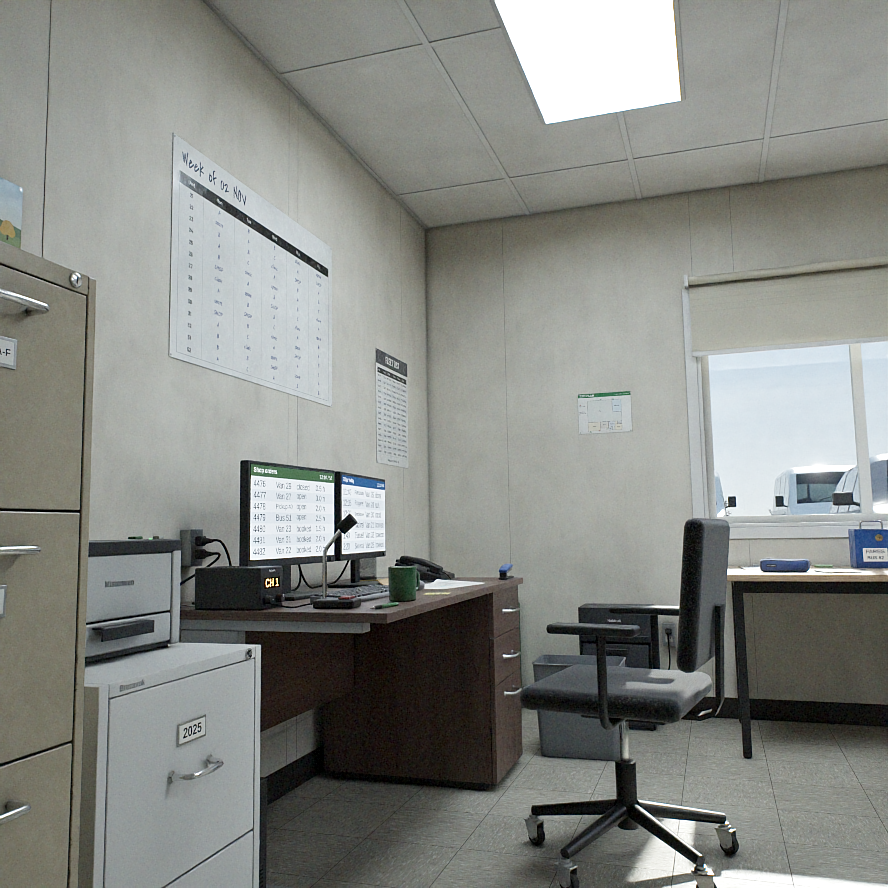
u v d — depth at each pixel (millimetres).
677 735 3721
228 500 2719
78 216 2129
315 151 3473
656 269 4363
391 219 4288
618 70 3165
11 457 1064
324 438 3416
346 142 3732
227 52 2853
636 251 4406
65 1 2125
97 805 1232
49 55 2065
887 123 3647
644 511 4260
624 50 3034
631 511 4280
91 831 1226
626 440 4324
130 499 2263
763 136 3745
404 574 2318
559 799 2866
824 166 4070
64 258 2075
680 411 4253
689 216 4339
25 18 1995
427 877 2239
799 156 3955
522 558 4435
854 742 3555
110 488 2190
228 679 1573
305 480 2631
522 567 4430
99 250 2197
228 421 2742
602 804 2369
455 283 4713
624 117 3549
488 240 4676
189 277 2570
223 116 2808
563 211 4555
